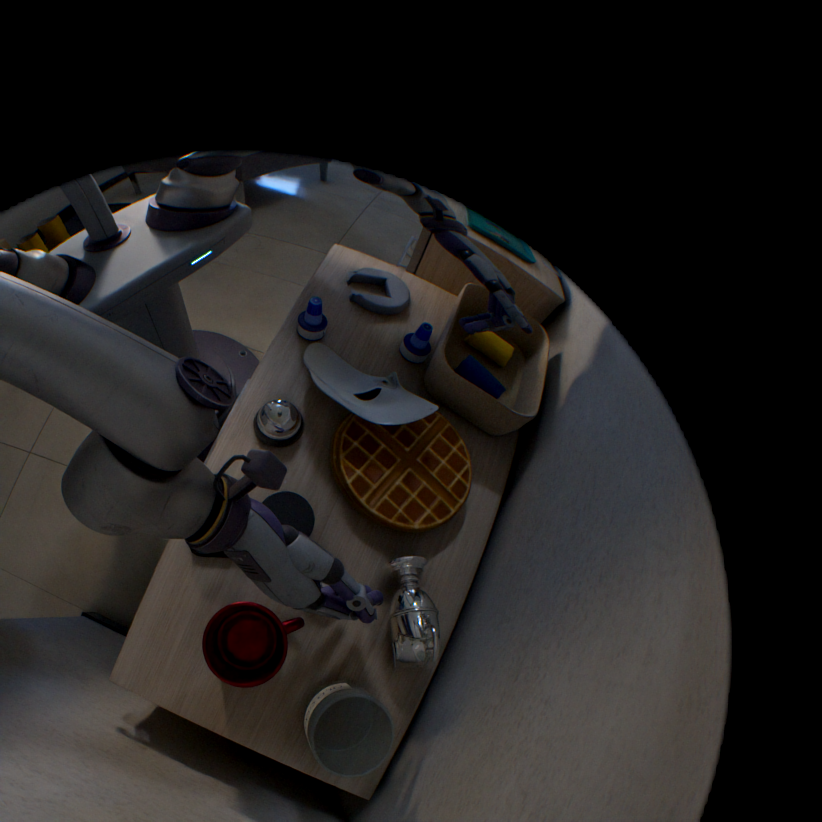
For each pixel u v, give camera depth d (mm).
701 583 155
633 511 260
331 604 431
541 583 403
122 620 1421
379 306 519
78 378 224
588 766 242
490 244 370
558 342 447
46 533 1414
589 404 353
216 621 514
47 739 490
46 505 1408
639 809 171
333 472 553
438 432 517
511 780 331
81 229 1305
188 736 738
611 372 286
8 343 196
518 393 522
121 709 712
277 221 1276
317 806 679
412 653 556
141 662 593
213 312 1331
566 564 363
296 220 1270
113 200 1283
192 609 585
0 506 1416
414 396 494
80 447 297
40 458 1398
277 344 553
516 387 527
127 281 557
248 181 1246
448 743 476
